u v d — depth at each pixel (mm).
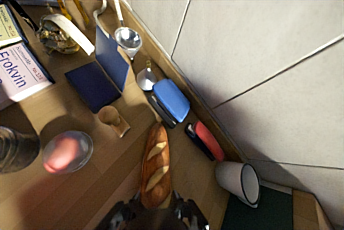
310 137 133
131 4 246
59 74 183
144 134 219
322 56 90
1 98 129
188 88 257
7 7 164
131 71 254
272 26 105
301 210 170
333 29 77
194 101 266
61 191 139
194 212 112
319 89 103
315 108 114
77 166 145
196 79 234
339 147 114
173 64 262
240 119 208
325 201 164
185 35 189
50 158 134
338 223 165
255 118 182
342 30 73
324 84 98
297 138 147
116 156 184
